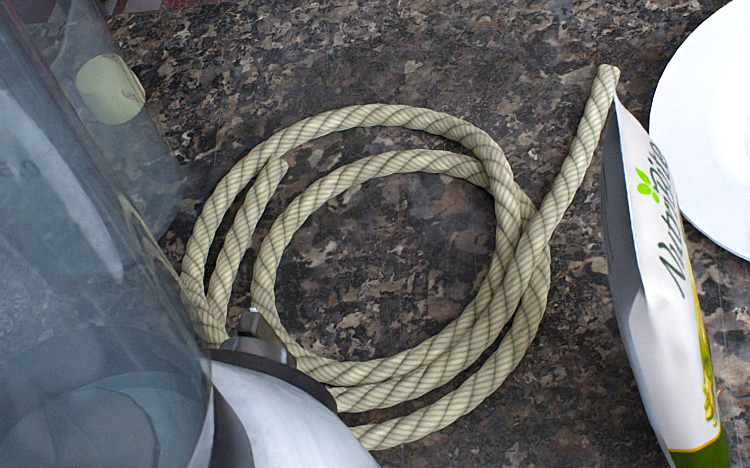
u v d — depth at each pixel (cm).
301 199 67.9
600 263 61.3
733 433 54.4
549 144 66.5
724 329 57.3
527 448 56.8
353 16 76.8
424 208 66.5
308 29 77.3
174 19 81.6
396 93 72.0
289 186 70.3
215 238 69.7
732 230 57.9
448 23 74.0
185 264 67.0
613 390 57.2
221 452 39.8
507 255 61.3
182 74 78.3
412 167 67.4
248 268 67.7
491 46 71.9
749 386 55.4
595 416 56.7
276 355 51.8
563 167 63.4
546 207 61.4
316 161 70.8
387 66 73.4
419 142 69.3
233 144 73.5
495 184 63.1
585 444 56.1
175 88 77.8
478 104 69.6
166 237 70.8
